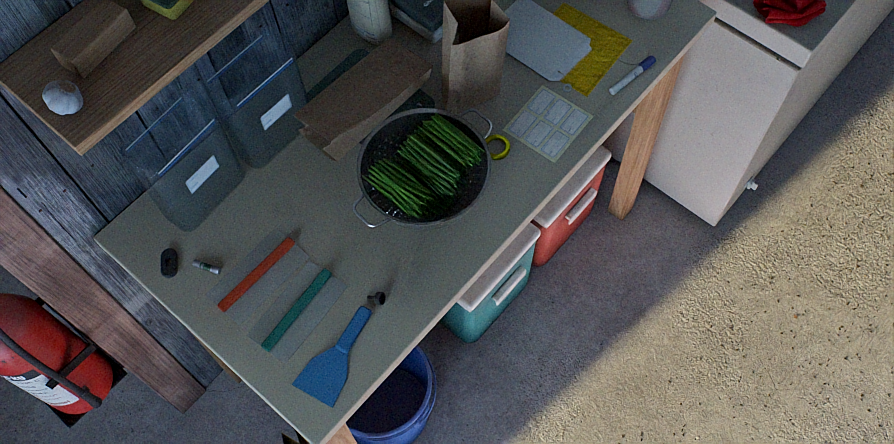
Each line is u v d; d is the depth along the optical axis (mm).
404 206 1482
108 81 1207
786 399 2347
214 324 1533
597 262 2544
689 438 2309
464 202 1583
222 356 1506
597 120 1698
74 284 1660
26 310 1642
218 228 1618
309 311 1535
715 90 2105
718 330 2440
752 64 1953
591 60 1759
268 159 1663
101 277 1721
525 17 1810
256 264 1582
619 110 1706
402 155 1520
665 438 2311
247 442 2341
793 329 2434
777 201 2615
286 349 1508
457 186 1569
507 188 1636
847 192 2621
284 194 1646
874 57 2839
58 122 1179
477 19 1575
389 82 1648
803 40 1818
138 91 1198
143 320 1938
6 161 1349
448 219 1473
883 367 2378
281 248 1577
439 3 1754
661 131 2385
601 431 2324
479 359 2424
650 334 2441
